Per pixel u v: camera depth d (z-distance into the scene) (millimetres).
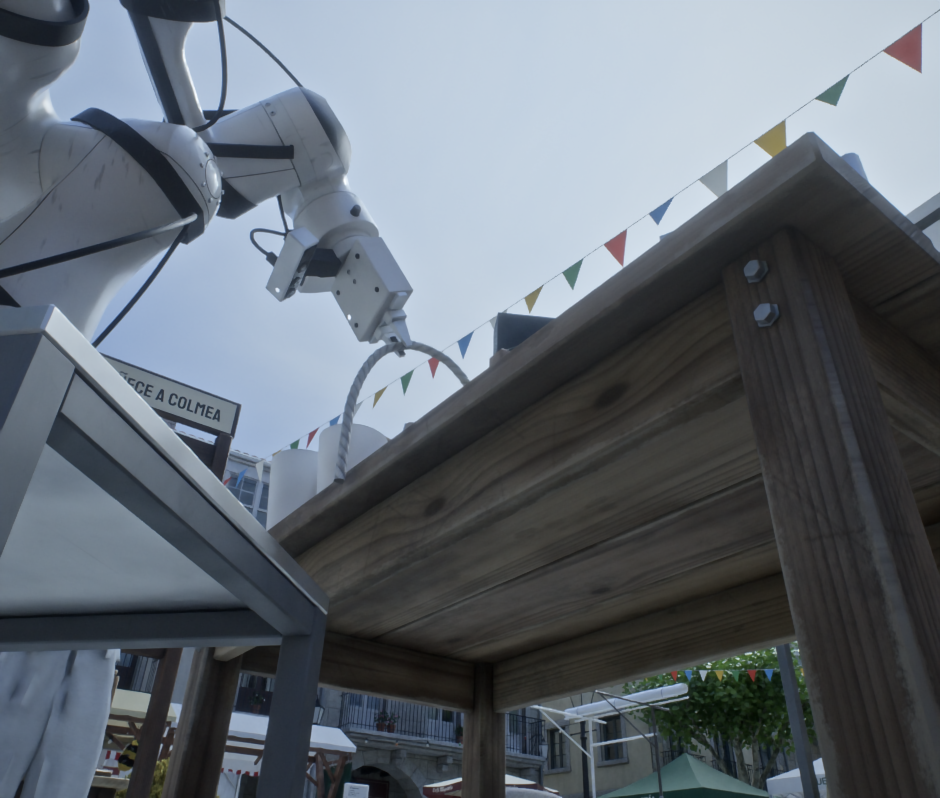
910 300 487
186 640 612
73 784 2027
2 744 1968
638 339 517
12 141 629
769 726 20966
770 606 872
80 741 2071
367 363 805
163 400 2780
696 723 22015
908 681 296
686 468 677
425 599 980
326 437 958
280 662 586
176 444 417
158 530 431
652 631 994
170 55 707
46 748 2015
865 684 309
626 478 695
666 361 487
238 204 820
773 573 882
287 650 590
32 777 1983
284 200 900
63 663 2113
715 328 463
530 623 1054
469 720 1195
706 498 728
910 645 302
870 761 297
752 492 713
